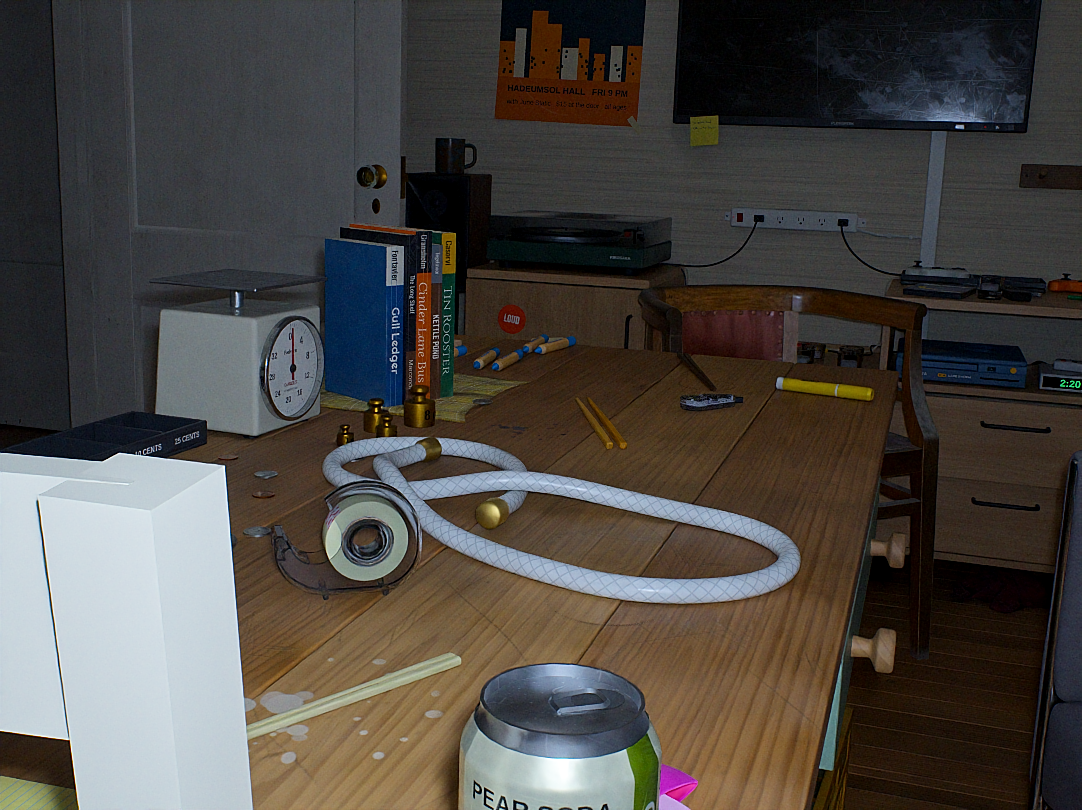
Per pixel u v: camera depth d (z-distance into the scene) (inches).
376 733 25.23
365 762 24.04
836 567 36.23
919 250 129.79
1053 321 127.04
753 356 112.34
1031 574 116.98
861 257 131.74
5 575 13.35
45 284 165.40
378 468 41.06
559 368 66.81
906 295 114.14
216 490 13.26
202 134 123.22
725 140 133.86
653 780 15.68
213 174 123.62
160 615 12.50
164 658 12.65
